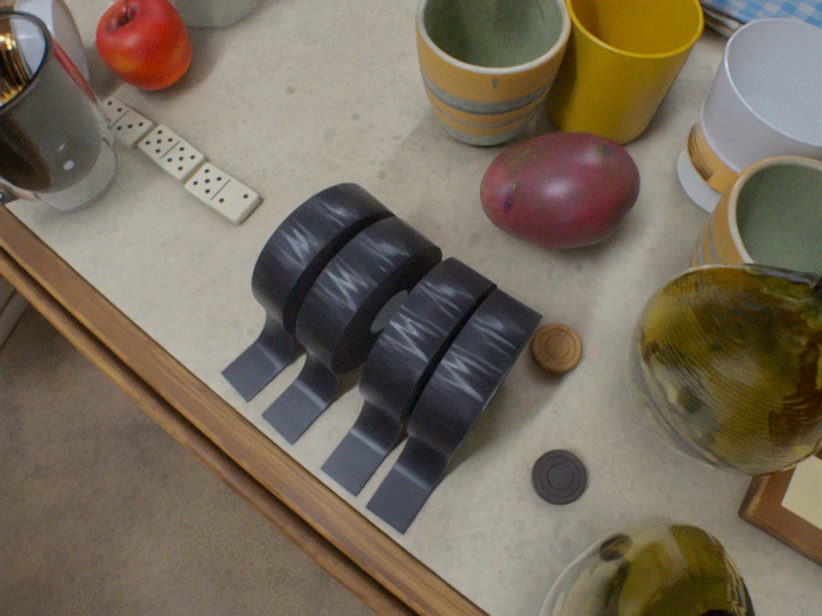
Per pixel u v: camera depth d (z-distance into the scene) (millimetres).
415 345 250
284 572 974
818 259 305
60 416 1078
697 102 398
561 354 324
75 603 954
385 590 299
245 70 414
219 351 336
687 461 308
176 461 1045
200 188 368
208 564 979
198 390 328
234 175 380
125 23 375
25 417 1077
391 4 436
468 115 336
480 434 316
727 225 264
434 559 293
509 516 300
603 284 347
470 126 348
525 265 353
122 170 384
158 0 372
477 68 299
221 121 397
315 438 317
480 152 384
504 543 295
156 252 361
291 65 415
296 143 389
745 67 328
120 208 373
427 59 315
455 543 296
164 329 342
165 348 337
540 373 328
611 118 351
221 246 361
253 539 994
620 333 336
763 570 286
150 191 377
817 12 414
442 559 293
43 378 1106
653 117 393
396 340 253
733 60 318
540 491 297
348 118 396
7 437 1063
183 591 963
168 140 383
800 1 418
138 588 964
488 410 321
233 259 358
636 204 367
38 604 953
